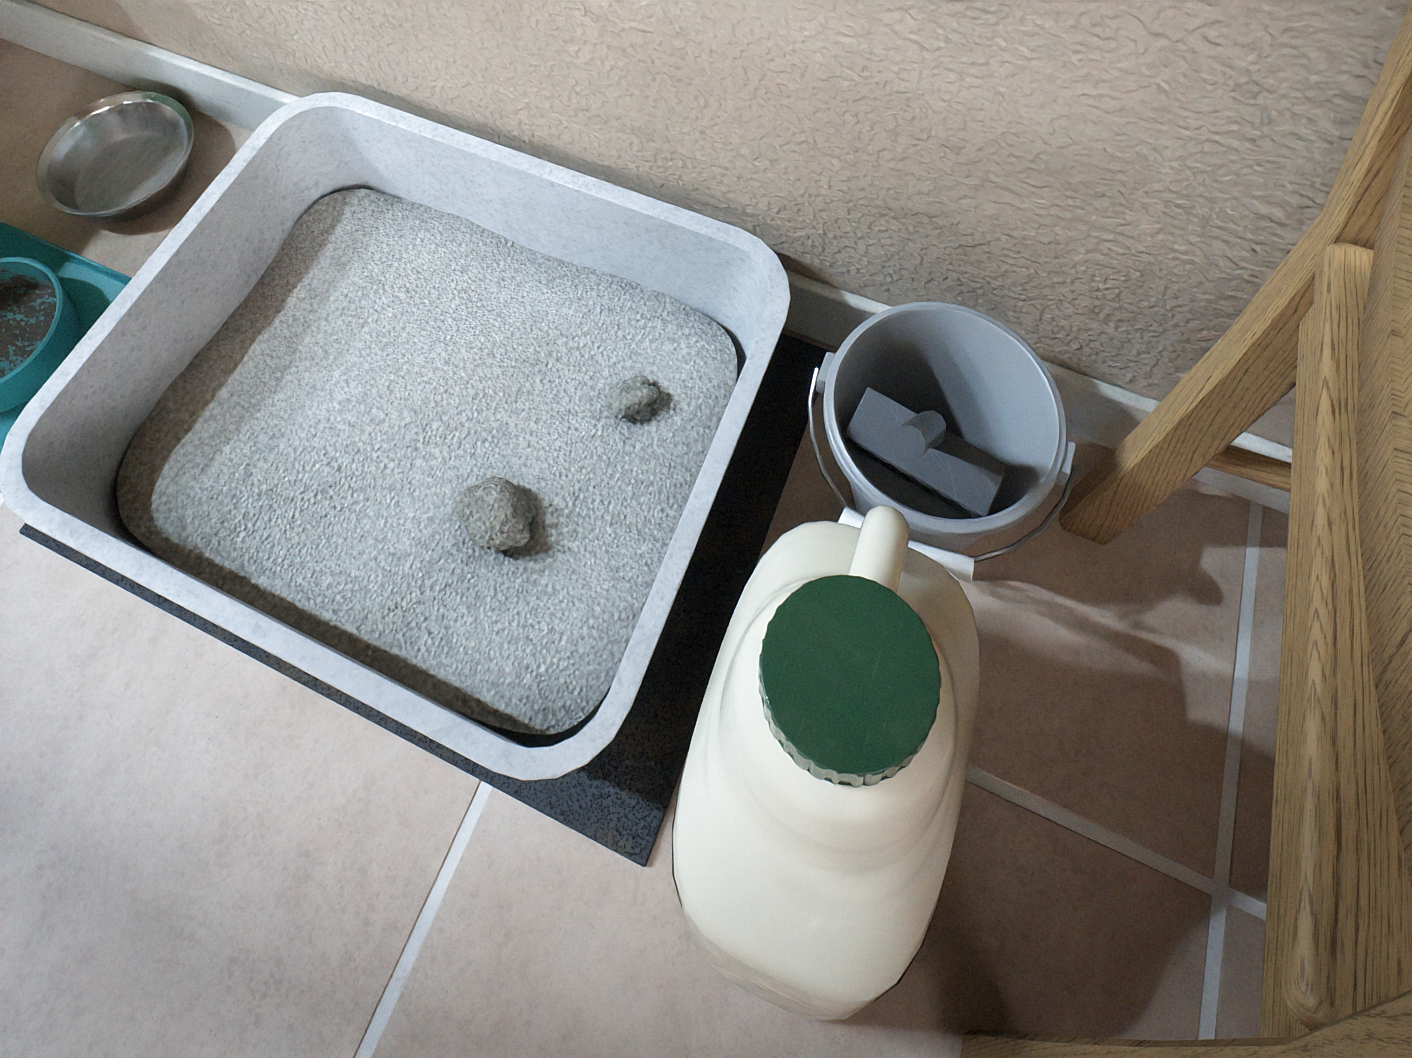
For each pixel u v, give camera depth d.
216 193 0.986
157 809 0.818
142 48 1.199
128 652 0.888
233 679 0.872
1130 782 0.808
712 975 0.746
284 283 1.040
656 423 0.936
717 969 0.724
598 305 1.010
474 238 1.062
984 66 0.730
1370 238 0.573
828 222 0.924
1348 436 0.508
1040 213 0.808
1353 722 0.435
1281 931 0.444
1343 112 0.641
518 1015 0.736
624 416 0.926
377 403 0.950
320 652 0.741
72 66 1.299
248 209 1.018
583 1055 0.722
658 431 0.932
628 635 0.826
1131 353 0.880
